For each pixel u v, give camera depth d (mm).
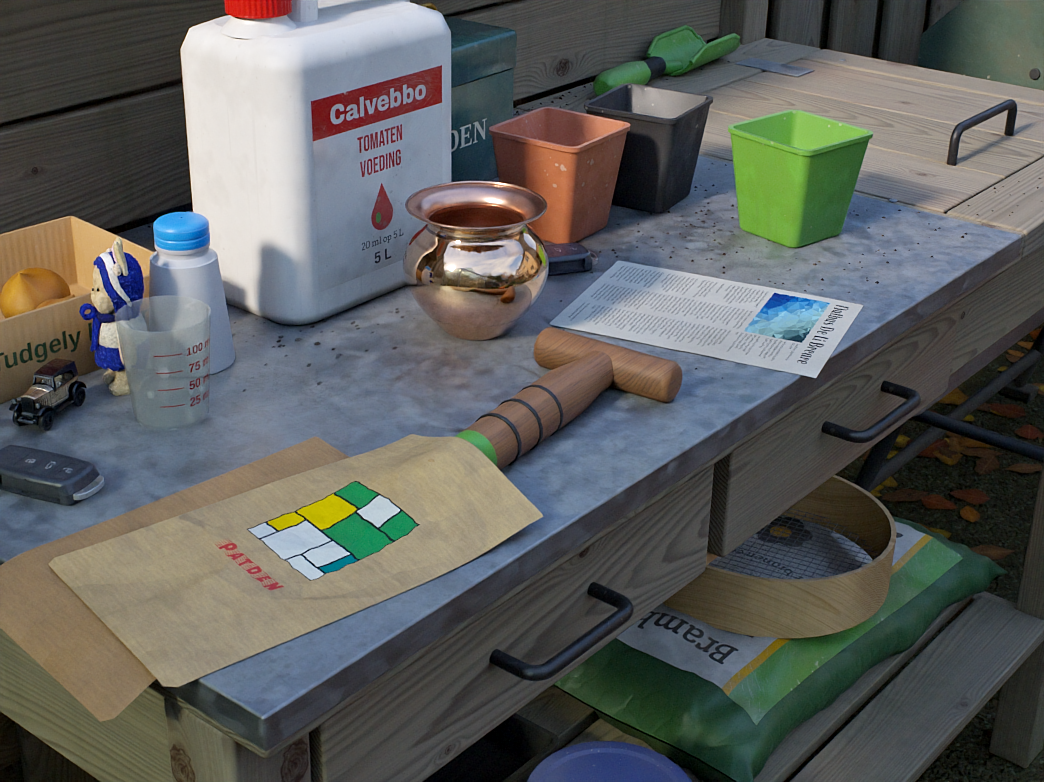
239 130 1137
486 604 890
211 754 815
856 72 1906
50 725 959
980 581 2002
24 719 980
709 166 1560
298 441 1023
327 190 1154
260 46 1104
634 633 1806
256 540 907
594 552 1022
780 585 1755
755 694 1721
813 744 1787
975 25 2245
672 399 1080
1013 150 1627
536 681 1013
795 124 1409
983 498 2771
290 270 1161
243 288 1197
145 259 1171
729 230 1395
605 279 1281
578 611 1029
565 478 984
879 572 1812
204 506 943
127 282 1046
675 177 1427
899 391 1305
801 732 1799
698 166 1559
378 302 1234
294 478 972
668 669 1751
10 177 1266
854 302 1249
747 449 1153
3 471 951
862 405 1296
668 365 1068
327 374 1114
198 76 1147
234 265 1194
